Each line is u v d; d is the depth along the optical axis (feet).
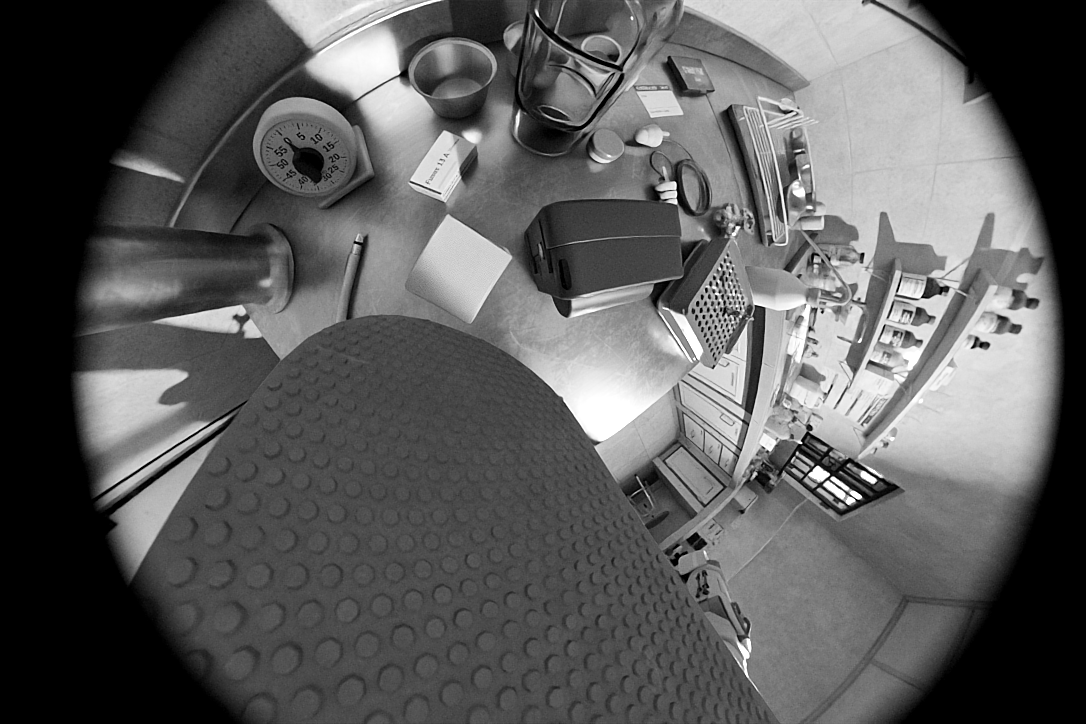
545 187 0.572
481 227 0.562
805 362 2.551
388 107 0.264
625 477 6.492
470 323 0.662
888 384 0.946
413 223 0.476
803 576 1.962
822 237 1.390
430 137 0.372
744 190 0.826
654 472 7.175
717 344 0.884
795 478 3.715
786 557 2.670
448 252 0.505
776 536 3.330
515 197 0.557
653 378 1.035
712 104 0.545
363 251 0.437
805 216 1.162
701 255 0.769
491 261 0.559
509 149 0.478
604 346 0.866
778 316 1.511
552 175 0.560
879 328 0.925
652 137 0.514
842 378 1.818
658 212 0.397
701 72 0.415
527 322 0.728
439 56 0.198
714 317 0.809
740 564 3.377
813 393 2.245
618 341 0.881
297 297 0.366
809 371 2.510
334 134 0.167
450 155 0.387
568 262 0.391
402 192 0.419
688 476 5.454
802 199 0.815
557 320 0.762
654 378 1.038
